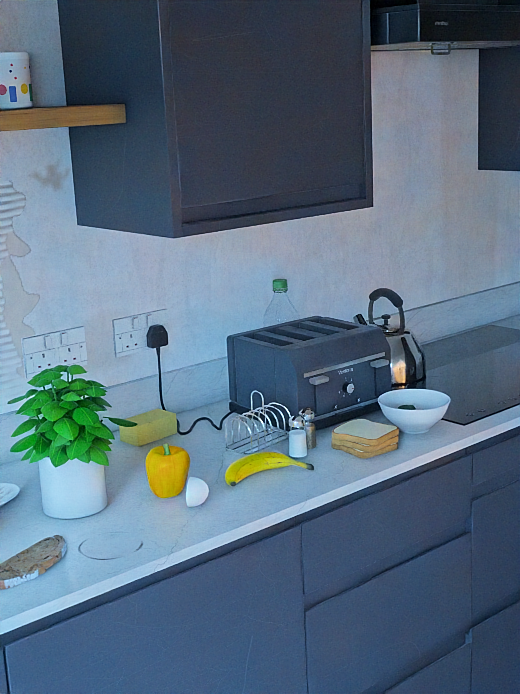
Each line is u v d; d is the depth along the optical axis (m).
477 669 2.351
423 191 2.877
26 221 2.097
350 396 2.267
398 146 2.782
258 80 1.989
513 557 2.375
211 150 1.942
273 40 1.998
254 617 1.855
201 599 1.764
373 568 2.078
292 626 1.924
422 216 2.890
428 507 2.137
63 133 2.121
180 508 1.859
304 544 1.910
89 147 2.075
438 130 2.878
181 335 2.402
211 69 1.912
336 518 1.957
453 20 2.146
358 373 2.271
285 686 1.937
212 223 1.968
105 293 2.248
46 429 1.806
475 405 2.344
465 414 2.285
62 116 1.857
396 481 2.083
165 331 2.332
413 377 2.539
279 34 2.005
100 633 1.635
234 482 1.926
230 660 1.832
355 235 2.727
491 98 2.930
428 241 2.924
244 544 1.833
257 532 1.850
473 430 2.195
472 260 3.068
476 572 2.288
